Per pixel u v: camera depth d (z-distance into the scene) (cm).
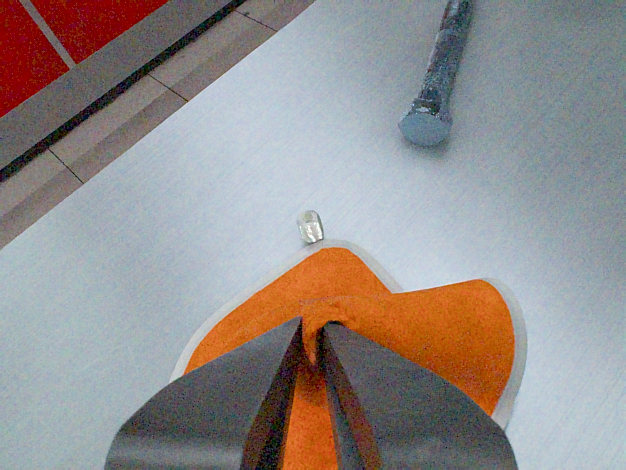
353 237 22.1
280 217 23.4
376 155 24.4
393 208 22.6
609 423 16.5
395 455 6.6
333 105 26.9
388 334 13.2
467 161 23.3
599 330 18.2
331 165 24.6
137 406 19.5
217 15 185.7
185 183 25.5
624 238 20.0
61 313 22.5
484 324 14.4
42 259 24.4
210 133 27.3
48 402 20.2
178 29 173.0
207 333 20.4
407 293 14.6
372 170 24.0
